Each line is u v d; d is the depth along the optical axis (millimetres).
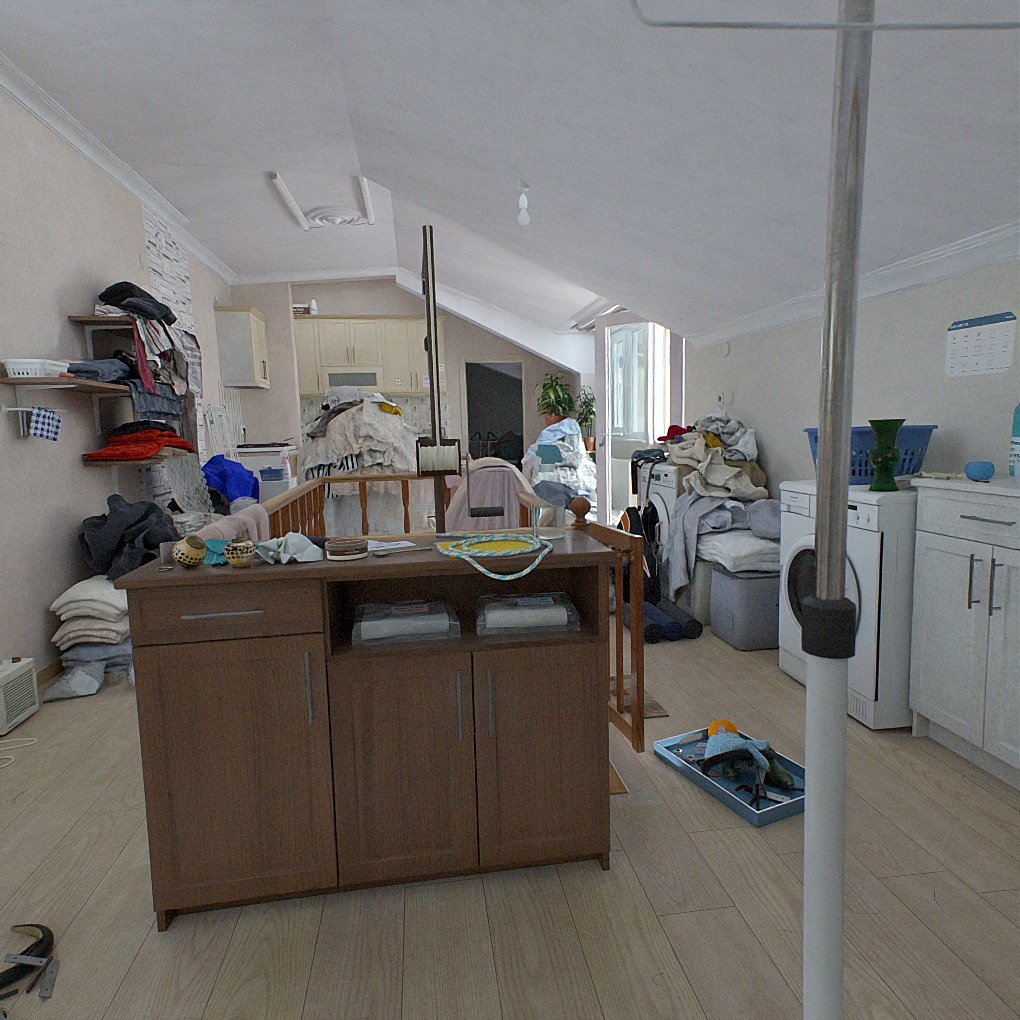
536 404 8902
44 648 3123
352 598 1802
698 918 1522
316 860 1551
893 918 1519
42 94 3212
